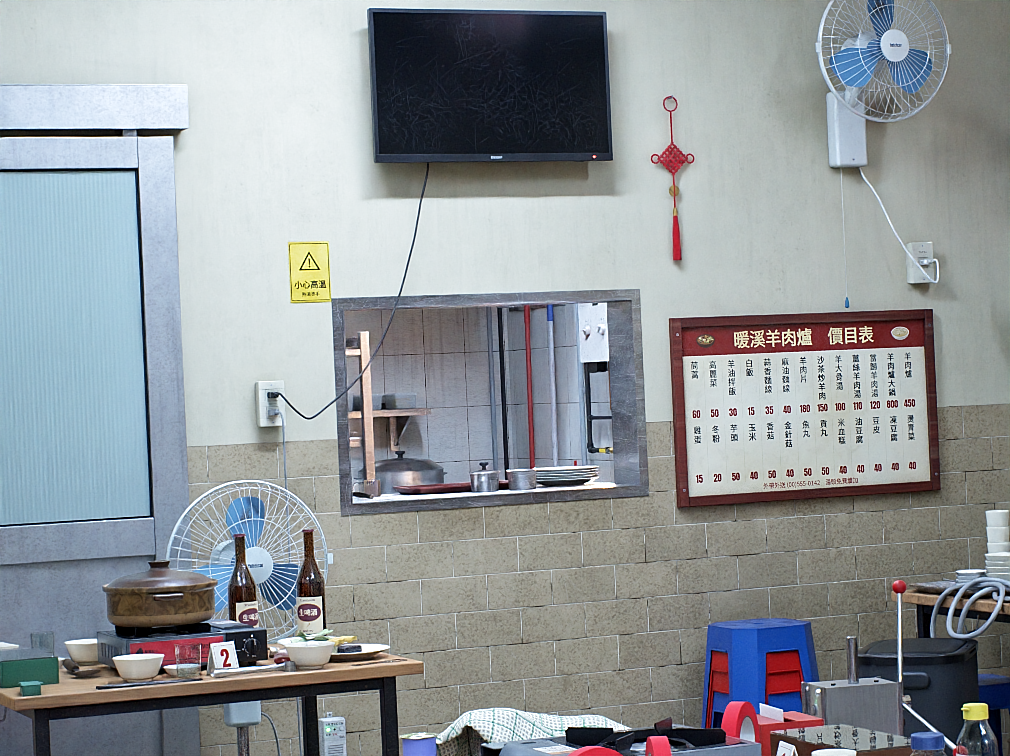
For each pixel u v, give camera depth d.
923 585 7.141
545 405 11.823
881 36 7.681
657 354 7.655
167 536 7.011
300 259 7.226
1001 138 8.138
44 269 6.909
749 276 7.780
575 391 11.513
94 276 6.962
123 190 6.998
